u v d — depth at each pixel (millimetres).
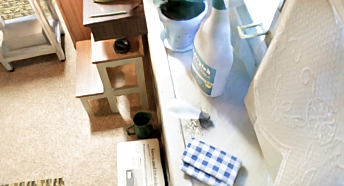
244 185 503
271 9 709
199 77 584
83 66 1610
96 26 1089
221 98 599
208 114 568
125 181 1373
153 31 731
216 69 519
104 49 1307
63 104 1811
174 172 536
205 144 531
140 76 1417
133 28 1109
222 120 573
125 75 1849
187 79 638
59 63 2000
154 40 714
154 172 1372
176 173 534
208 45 506
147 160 1408
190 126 578
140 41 1296
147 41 1909
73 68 1954
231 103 589
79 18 1622
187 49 659
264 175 506
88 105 1622
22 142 1716
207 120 579
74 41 1778
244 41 613
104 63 1316
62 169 1583
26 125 1775
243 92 598
